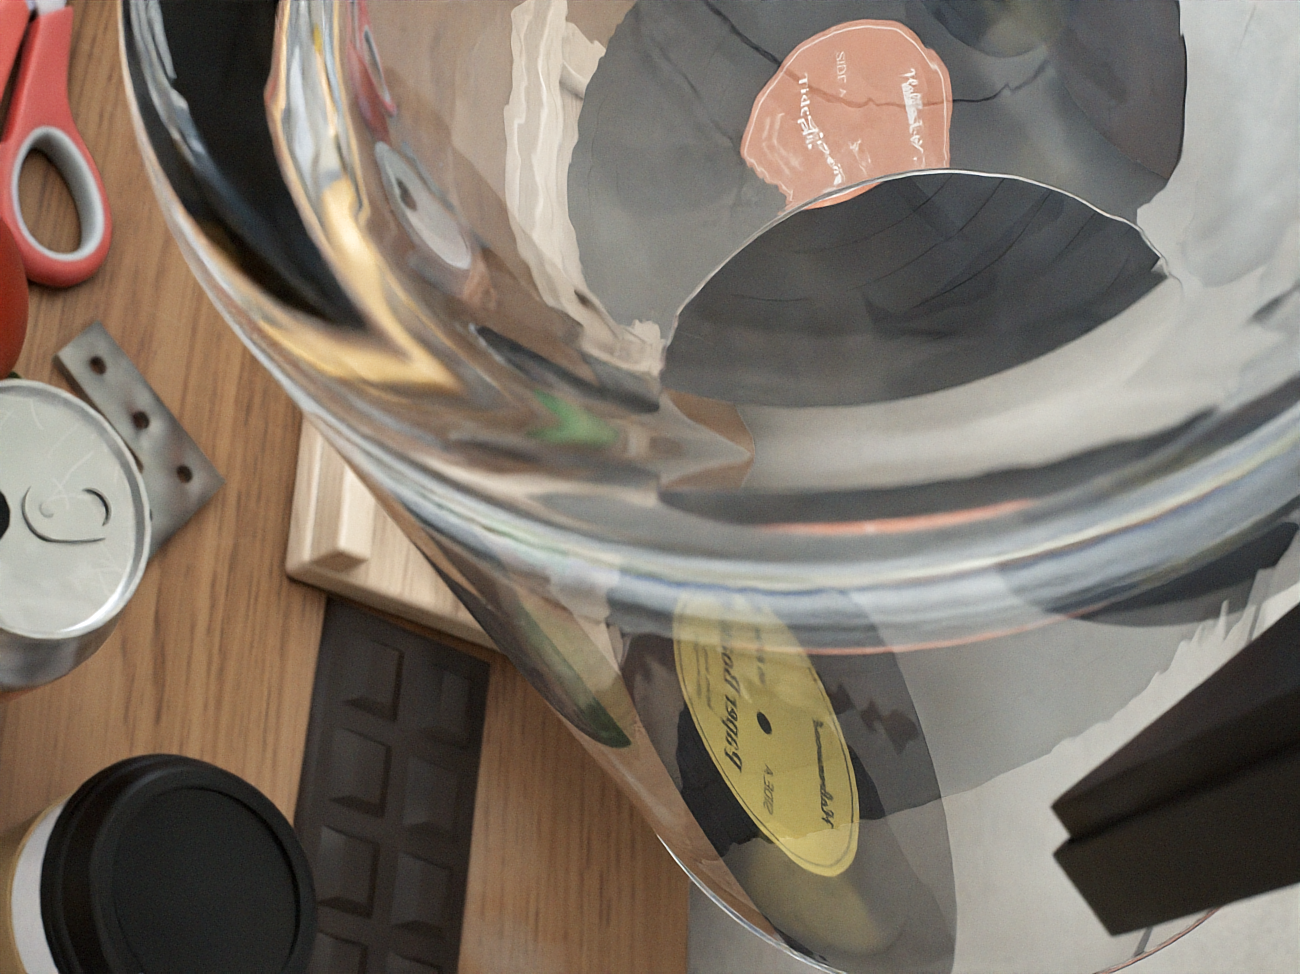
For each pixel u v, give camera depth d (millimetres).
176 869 402
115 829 392
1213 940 536
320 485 575
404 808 578
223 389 580
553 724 636
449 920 578
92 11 582
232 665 554
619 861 639
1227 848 78
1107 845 88
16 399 392
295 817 553
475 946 586
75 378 538
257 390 589
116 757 518
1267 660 86
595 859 632
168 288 575
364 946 551
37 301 540
